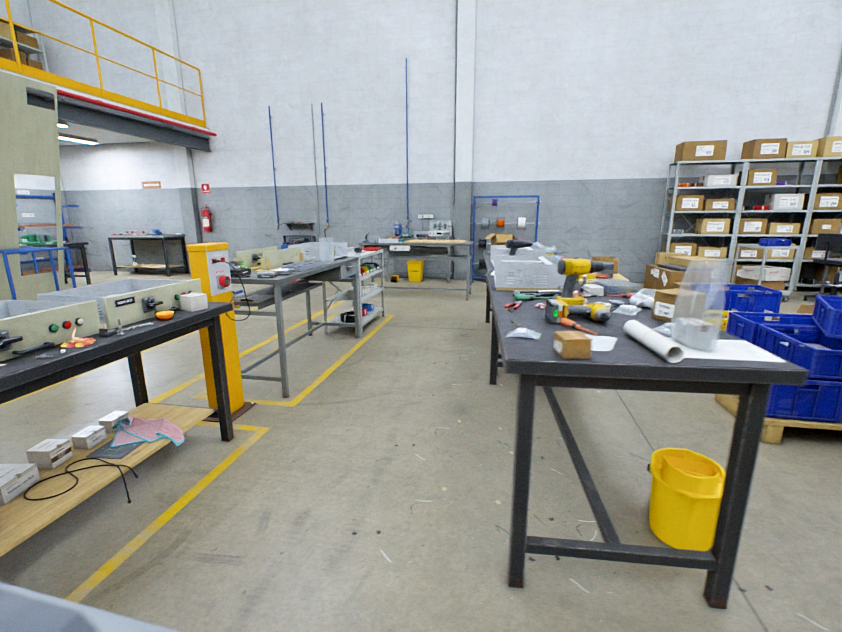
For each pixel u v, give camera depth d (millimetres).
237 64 8565
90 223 10113
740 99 7059
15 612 258
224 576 1546
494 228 8310
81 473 1832
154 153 9371
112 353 1713
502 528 1774
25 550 1673
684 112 7255
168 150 9289
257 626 1357
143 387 2537
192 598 1458
